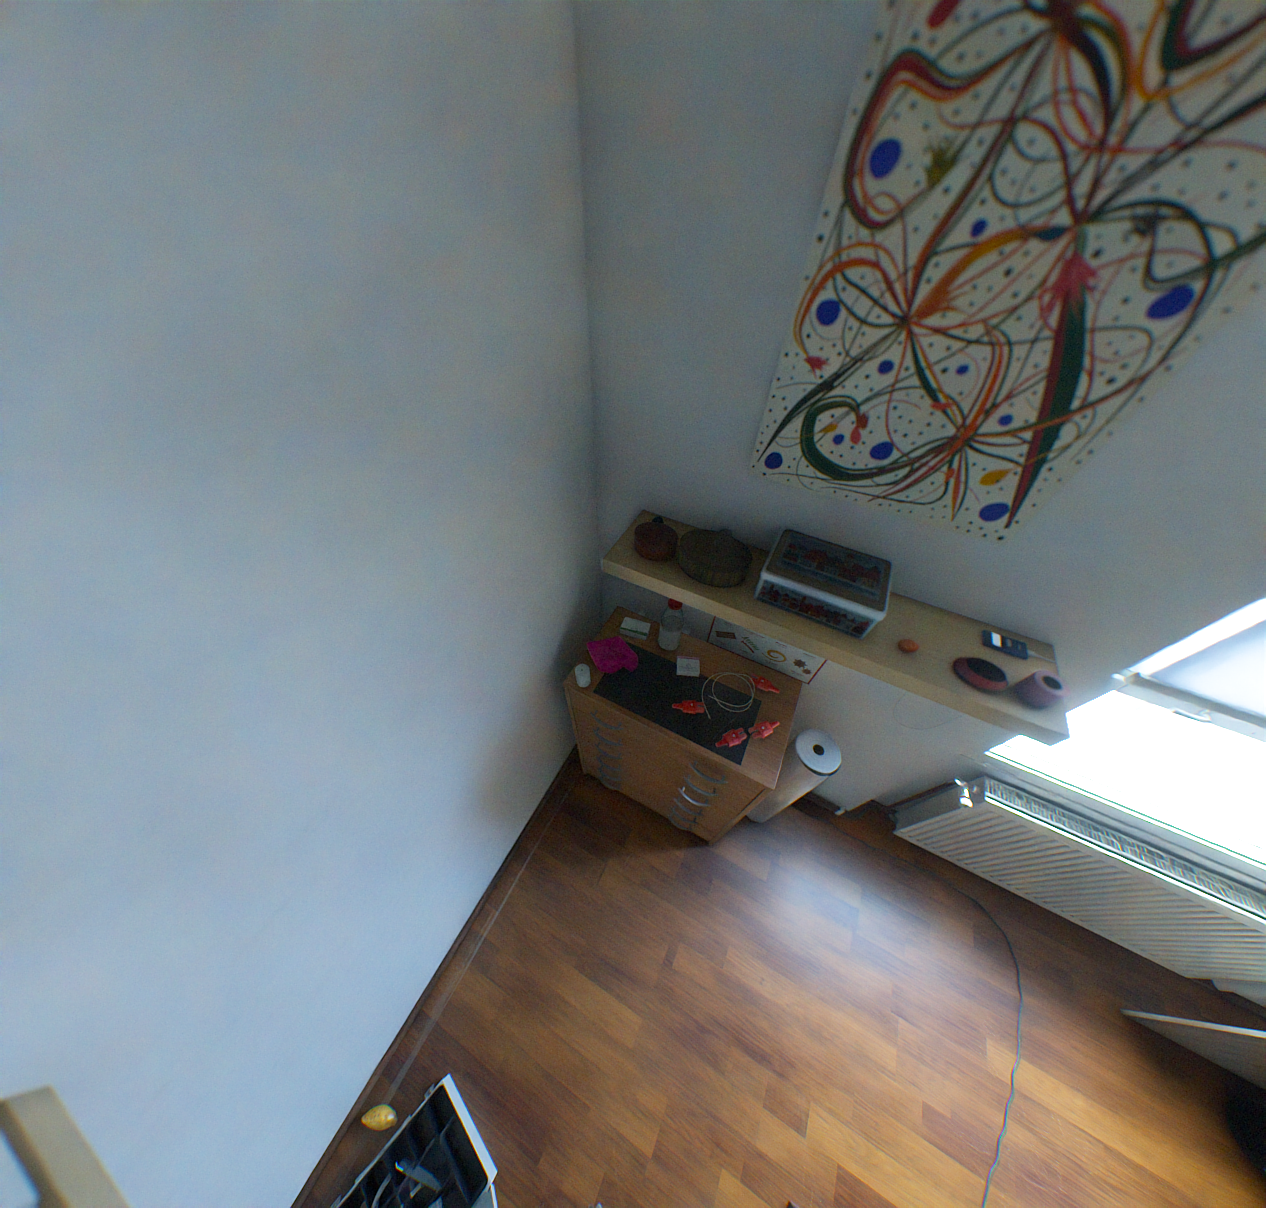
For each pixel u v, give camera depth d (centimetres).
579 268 82.3
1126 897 139.5
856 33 50.6
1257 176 44.0
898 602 99.8
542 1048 147.4
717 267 73.5
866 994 158.0
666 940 167.6
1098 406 61.5
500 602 101.7
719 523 112.9
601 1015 153.1
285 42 36.8
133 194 32.7
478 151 55.7
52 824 42.4
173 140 33.4
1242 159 43.7
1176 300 51.8
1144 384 57.9
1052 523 76.4
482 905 172.8
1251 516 63.5
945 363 66.3
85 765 43.0
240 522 47.2
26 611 35.7
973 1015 154.7
